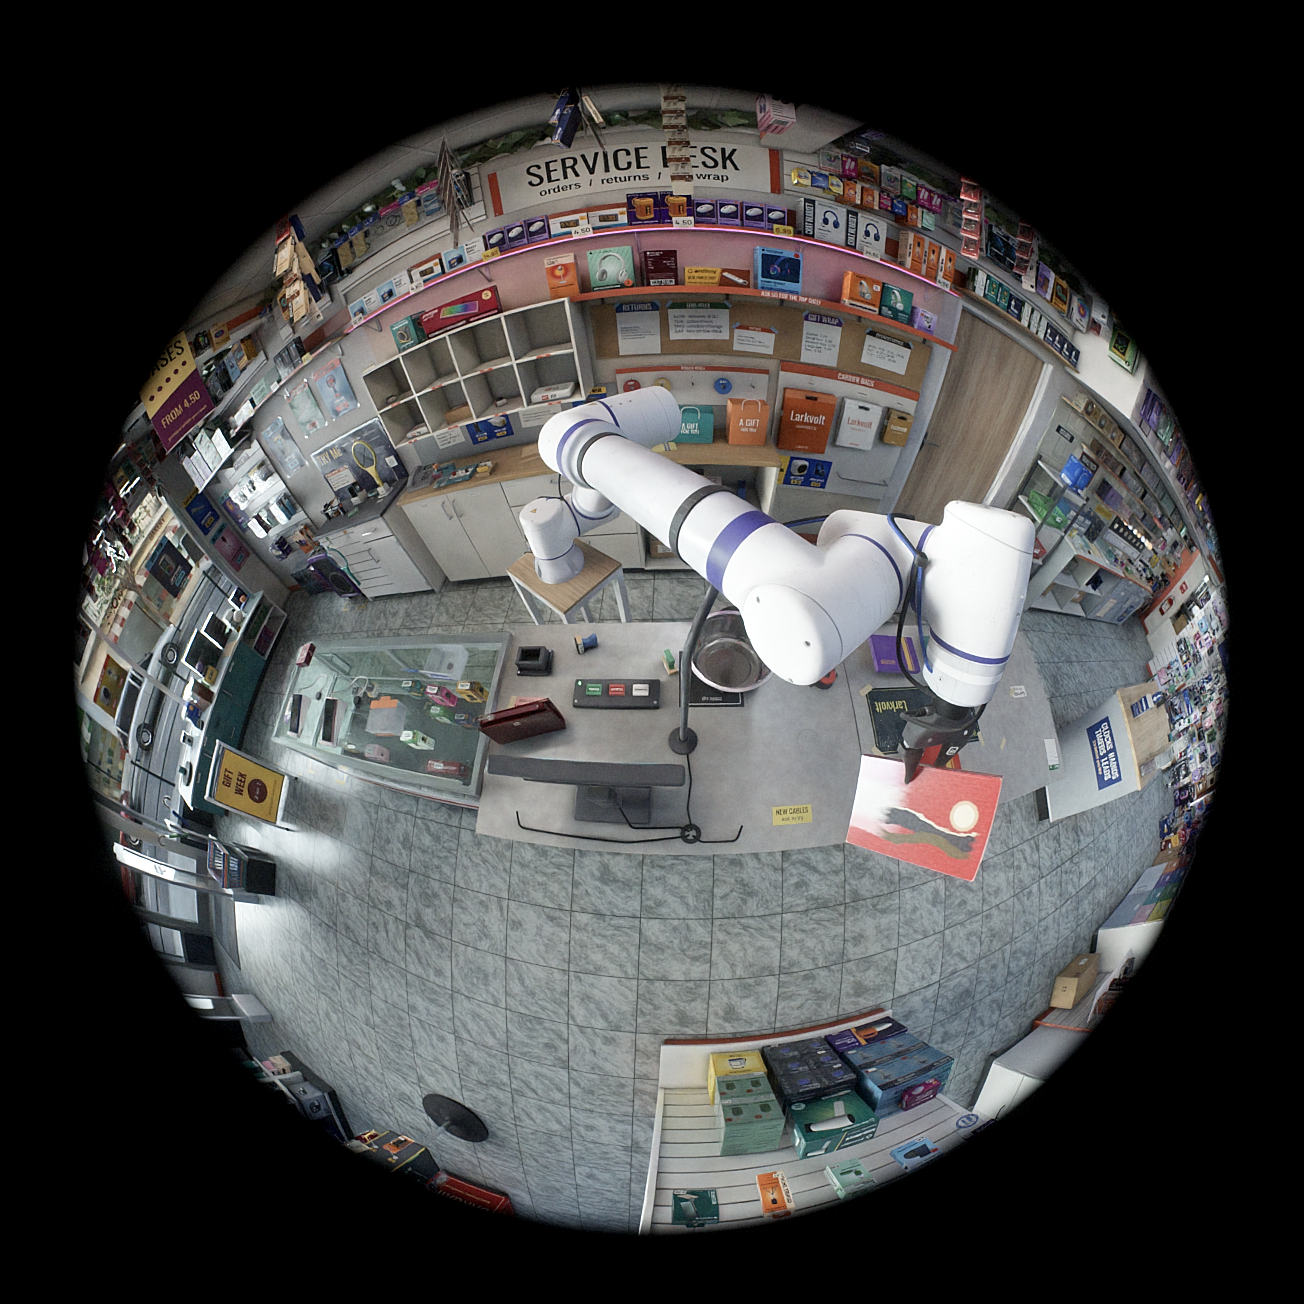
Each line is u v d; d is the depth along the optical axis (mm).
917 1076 320
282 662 2321
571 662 1000
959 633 247
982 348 855
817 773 794
